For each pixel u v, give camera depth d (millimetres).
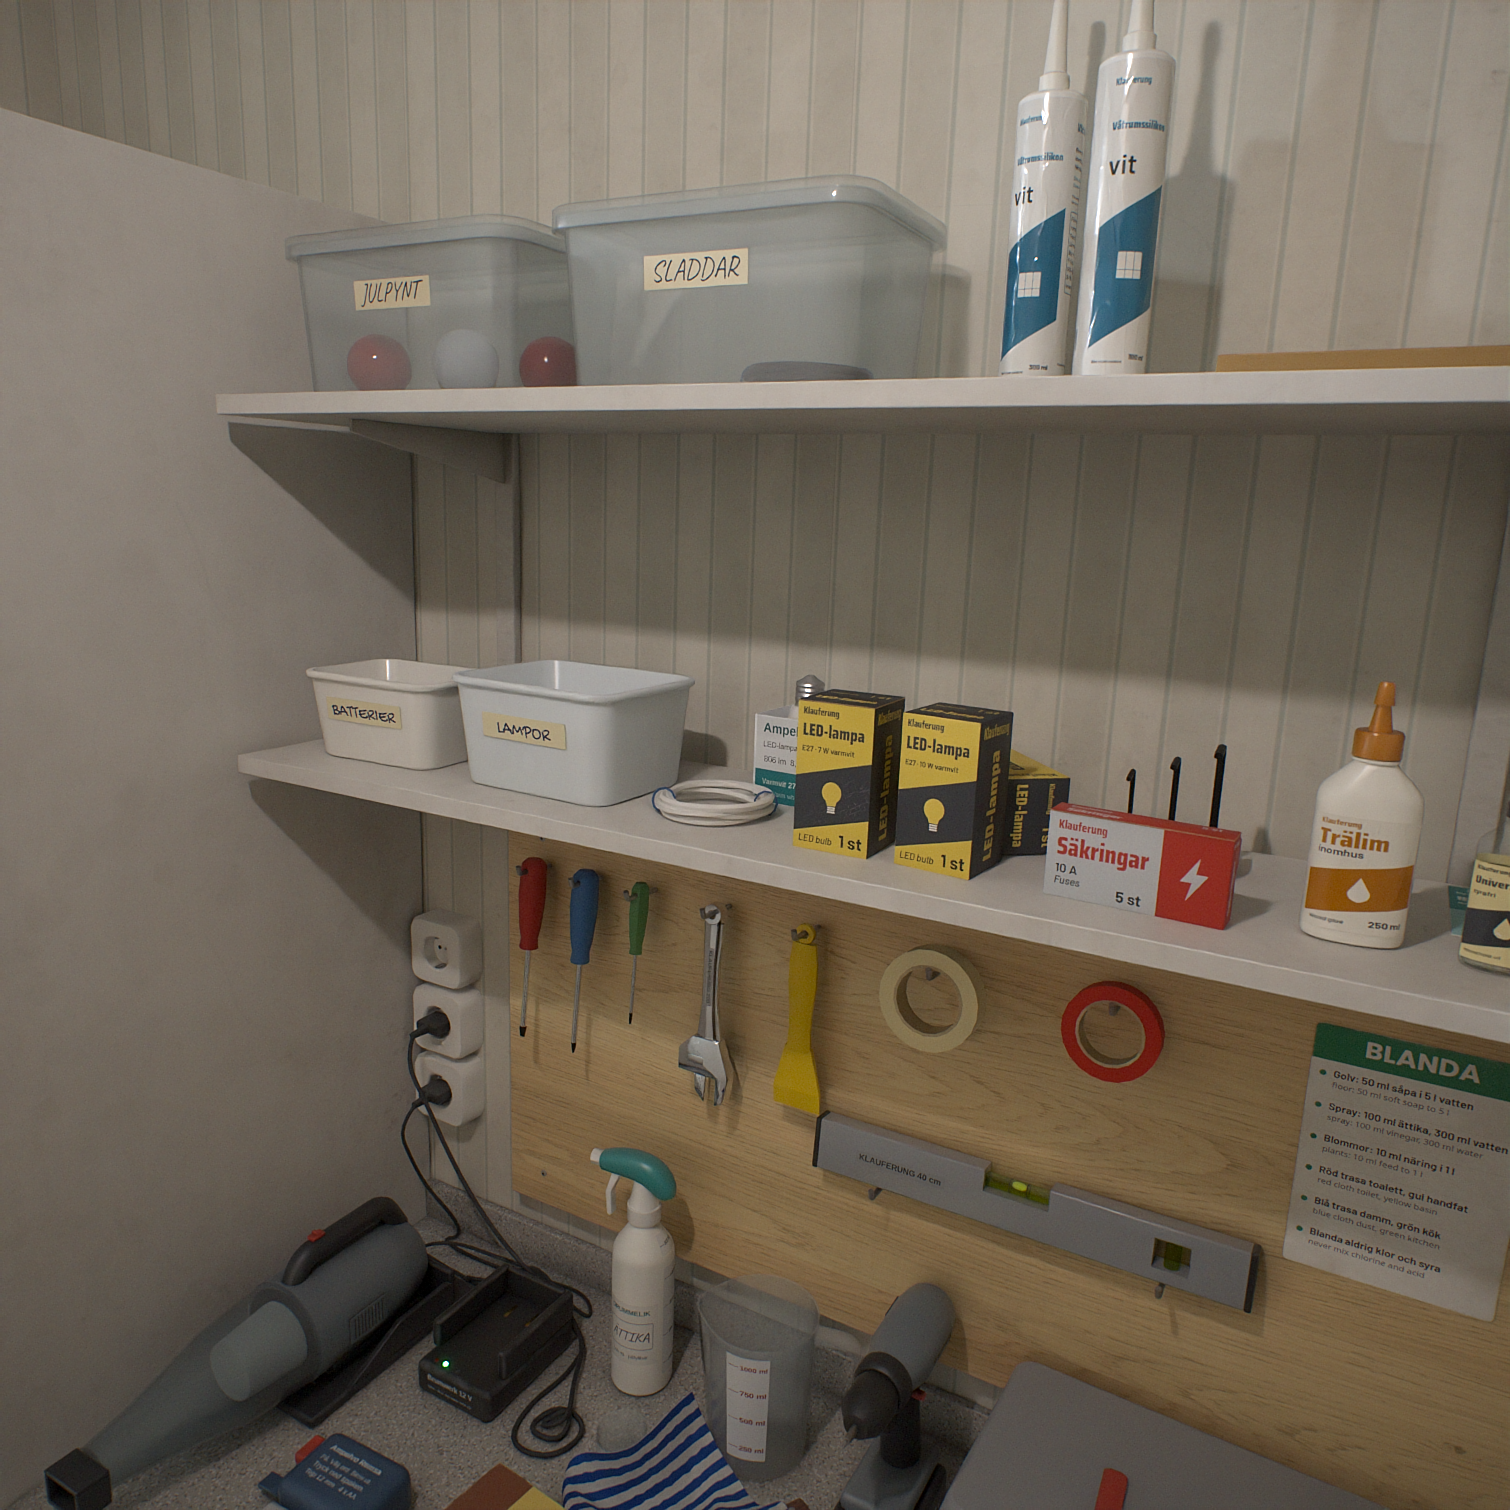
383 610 1309
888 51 979
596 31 1112
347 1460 1061
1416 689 866
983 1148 1074
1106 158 770
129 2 1422
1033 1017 1028
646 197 1116
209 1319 1230
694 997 1211
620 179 1126
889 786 893
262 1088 1250
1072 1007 959
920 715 831
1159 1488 913
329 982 1313
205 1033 1178
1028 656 1007
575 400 870
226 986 1193
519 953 1324
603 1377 1239
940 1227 1111
